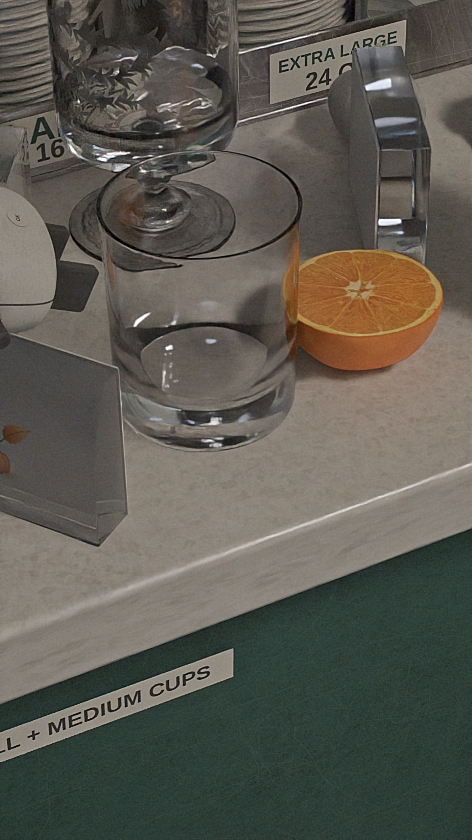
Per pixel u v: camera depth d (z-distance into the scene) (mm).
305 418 817
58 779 820
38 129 955
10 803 814
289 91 1016
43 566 746
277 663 845
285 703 865
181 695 826
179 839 886
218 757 864
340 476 787
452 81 1052
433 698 917
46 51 998
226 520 766
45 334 869
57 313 882
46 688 783
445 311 879
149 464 795
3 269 697
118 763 833
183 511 771
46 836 838
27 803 819
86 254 921
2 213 709
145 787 852
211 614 767
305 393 831
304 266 855
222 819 893
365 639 865
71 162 977
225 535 759
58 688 787
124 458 752
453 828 993
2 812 815
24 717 787
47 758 809
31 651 730
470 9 1044
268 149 997
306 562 776
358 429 811
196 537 758
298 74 1012
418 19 1031
